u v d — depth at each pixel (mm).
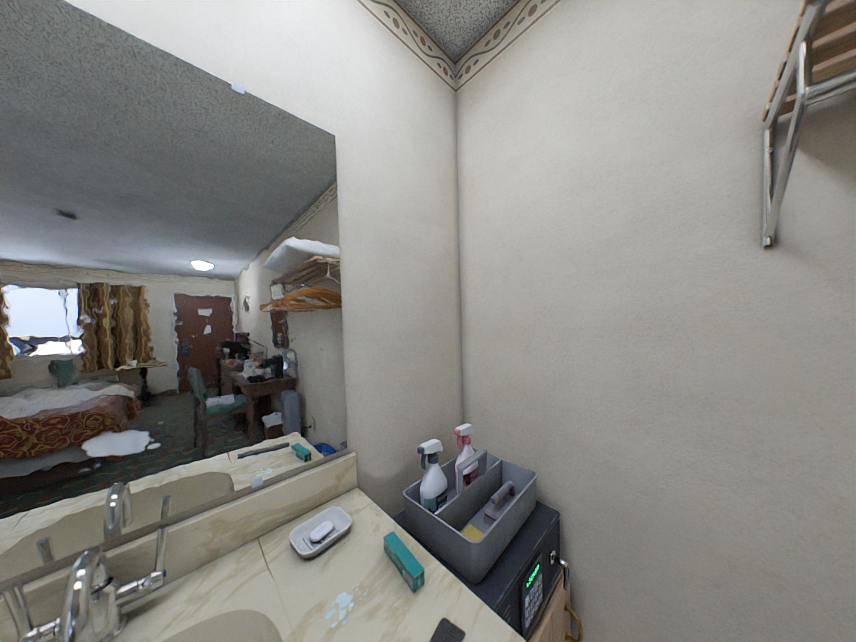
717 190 574
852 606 476
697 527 619
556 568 802
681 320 624
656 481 670
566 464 830
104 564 397
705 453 604
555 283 832
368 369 802
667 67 624
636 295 684
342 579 481
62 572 406
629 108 679
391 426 863
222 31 553
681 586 644
